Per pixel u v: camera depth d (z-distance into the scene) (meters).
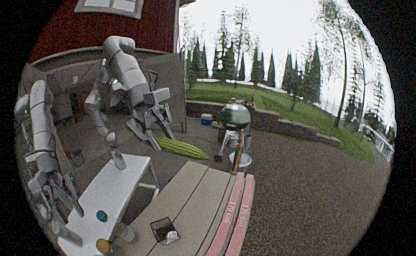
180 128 2.618
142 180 1.339
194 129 2.892
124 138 2.341
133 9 1.250
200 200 0.467
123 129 2.792
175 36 2.765
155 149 0.265
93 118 0.387
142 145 2.130
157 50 2.433
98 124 0.435
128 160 0.884
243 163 1.571
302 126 2.359
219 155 1.709
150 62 2.106
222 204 0.447
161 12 1.929
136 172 0.769
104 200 0.472
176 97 2.325
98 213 0.161
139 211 0.919
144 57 2.185
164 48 2.598
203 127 3.017
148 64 2.135
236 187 0.526
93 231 0.246
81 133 2.406
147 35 1.949
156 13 1.821
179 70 2.064
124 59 0.208
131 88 0.222
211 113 3.365
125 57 0.209
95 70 2.104
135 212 0.894
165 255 0.219
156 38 2.224
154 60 2.070
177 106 2.431
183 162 1.756
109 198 0.501
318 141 2.230
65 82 1.620
